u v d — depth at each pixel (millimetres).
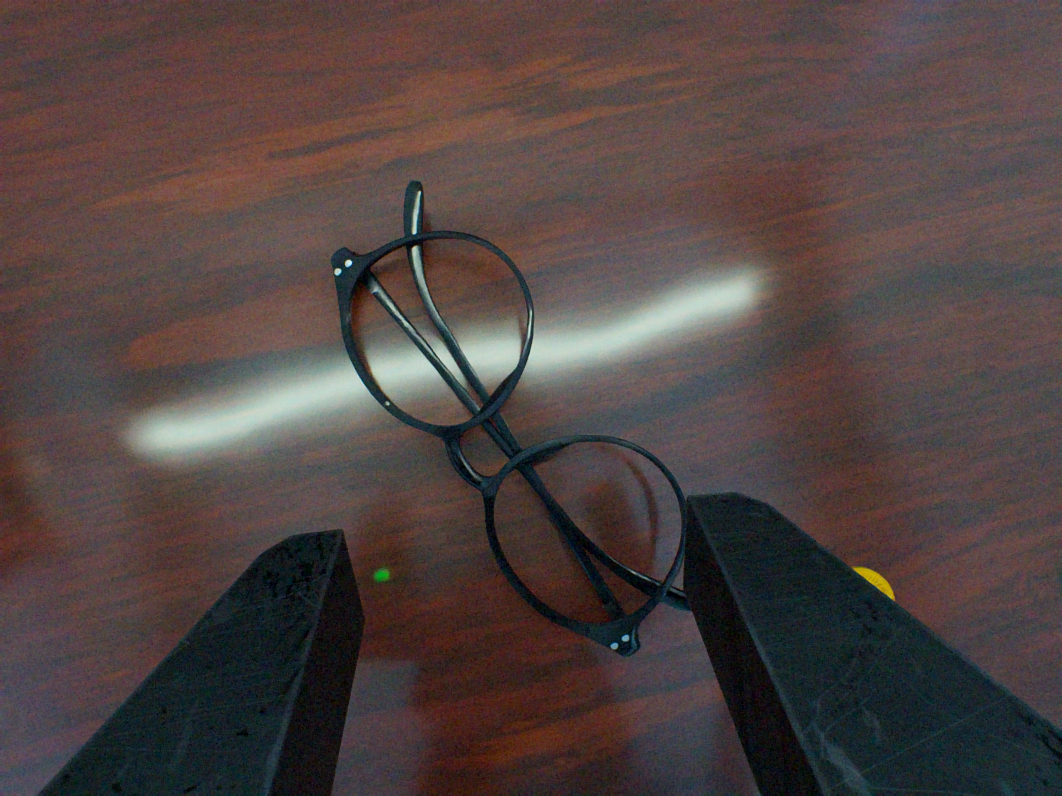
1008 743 89
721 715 197
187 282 196
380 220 202
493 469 198
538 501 198
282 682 104
